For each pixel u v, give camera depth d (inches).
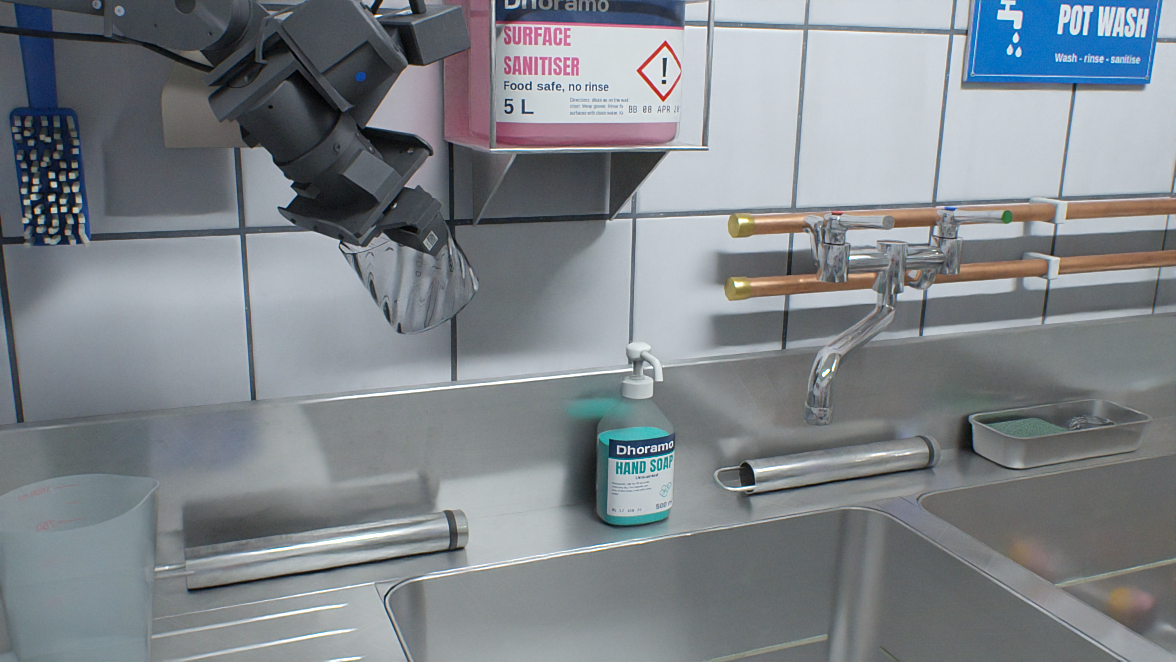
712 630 44.36
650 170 39.60
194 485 39.03
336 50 27.09
